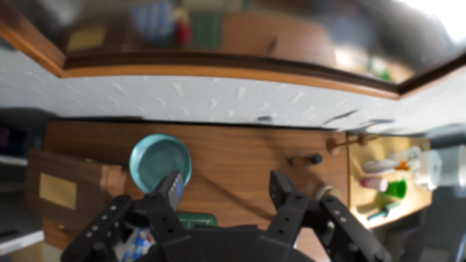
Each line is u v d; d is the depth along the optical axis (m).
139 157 0.463
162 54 0.185
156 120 0.529
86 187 0.333
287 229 0.069
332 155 0.535
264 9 0.122
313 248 0.470
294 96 0.321
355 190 0.579
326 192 0.465
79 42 0.148
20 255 0.951
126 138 0.493
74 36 0.138
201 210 0.472
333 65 0.188
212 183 0.490
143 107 0.407
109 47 0.164
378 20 0.107
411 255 1.156
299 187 0.506
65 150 0.466
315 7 0.112
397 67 0.164
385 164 0.499
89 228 0.070
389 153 0.625
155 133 0.503
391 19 0.101
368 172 0.567
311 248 0.469
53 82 0.252
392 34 0.117
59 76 0.187
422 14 0.081
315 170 0.521
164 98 0.350
